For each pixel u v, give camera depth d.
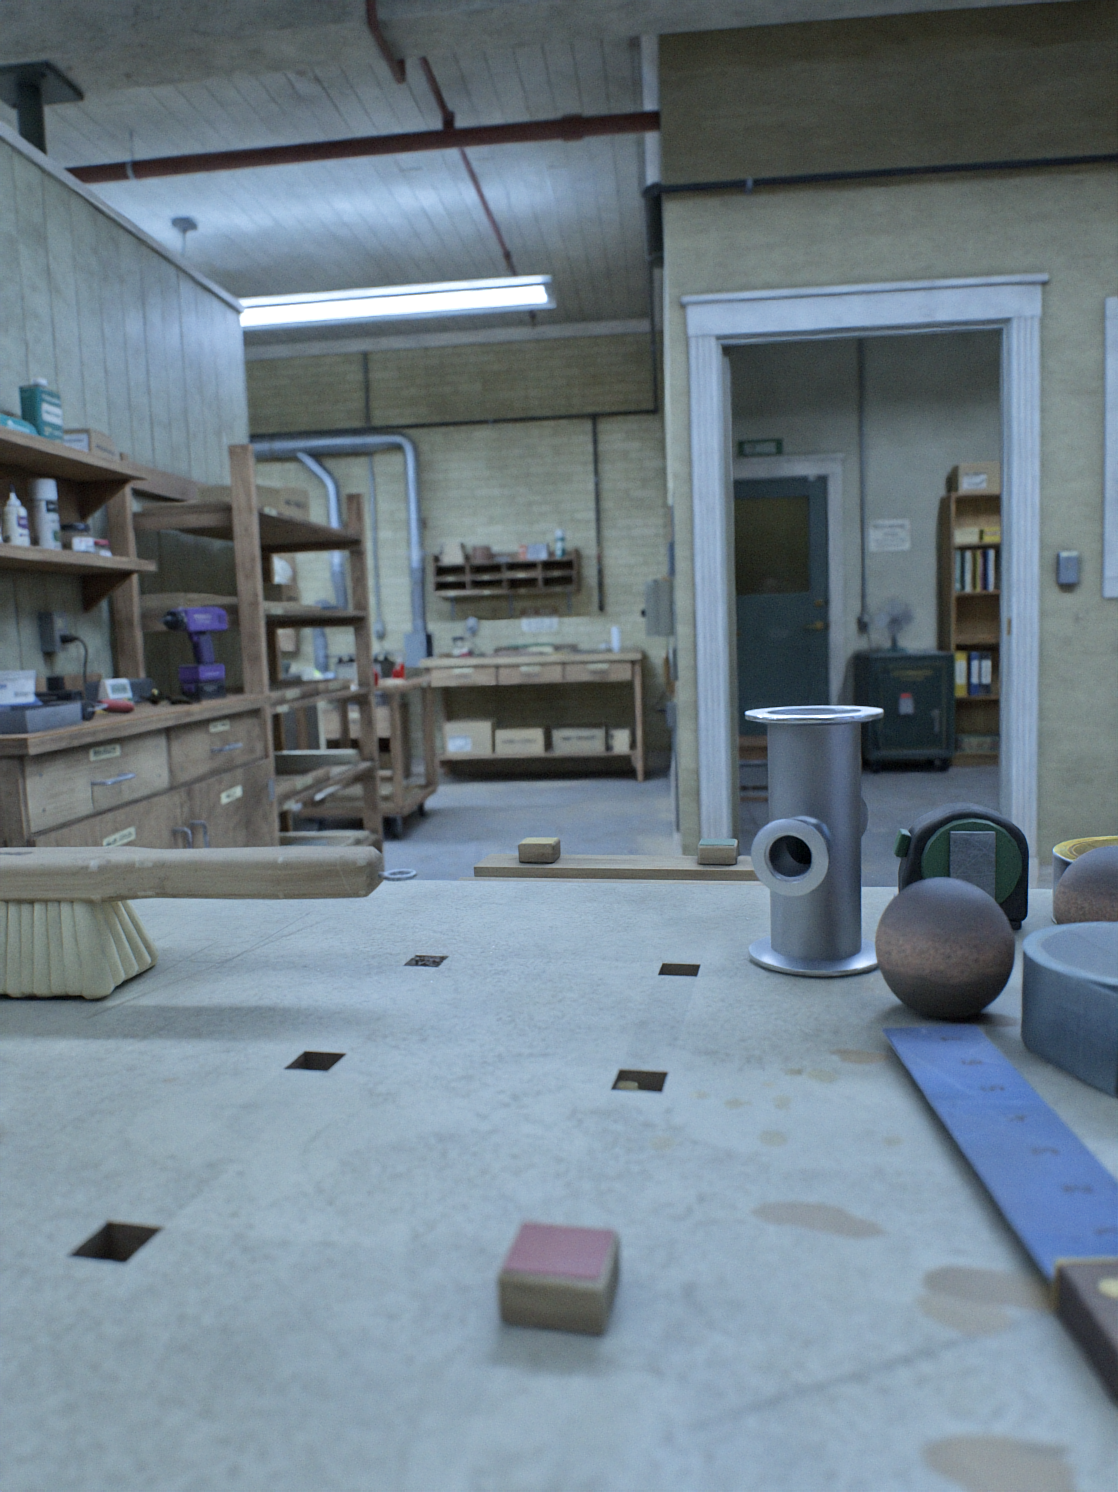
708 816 3.949
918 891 0.509
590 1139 0.405
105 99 4.139
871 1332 0.287
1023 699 3.780
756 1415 0.258
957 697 7.308
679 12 3.195
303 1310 0.307
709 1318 0.296
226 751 2.819
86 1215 0.362
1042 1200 0.332
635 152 4.834
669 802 6.382
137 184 4.939
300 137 4.552
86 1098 0.458
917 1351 0.279
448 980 0.598
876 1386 0.266
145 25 3.244
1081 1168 0.350
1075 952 0.504
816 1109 0.422
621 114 4.174
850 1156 0.383
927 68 3.592
